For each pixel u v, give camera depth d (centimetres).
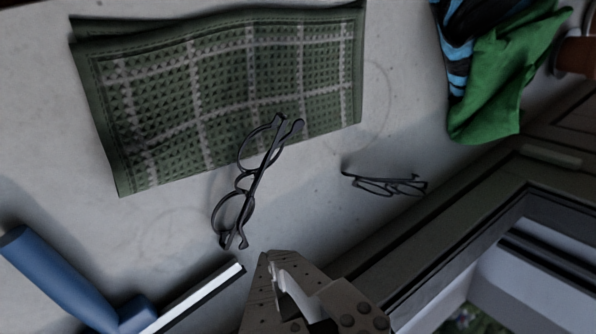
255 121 27.8
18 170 20.0
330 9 28.1
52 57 19.1
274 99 28.1
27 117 19.4
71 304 22.4
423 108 40.7
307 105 30.3
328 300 14.8
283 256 19.4
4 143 19.2
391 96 36.6
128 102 21.8
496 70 35.8
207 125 25.6
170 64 22.5
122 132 22.0
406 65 36.3
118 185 21.6
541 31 34.4
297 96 29.3
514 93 36.1
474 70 35.5
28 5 17.7
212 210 28.8
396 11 32.7
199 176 27.0
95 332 25.3
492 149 55.1
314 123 31.5
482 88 36.7
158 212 26.1
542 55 39.4
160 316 27.9
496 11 34.4
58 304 22.2
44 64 19.0
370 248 41.9
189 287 30.3
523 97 55.3
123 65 20.9
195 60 23.3
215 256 30.7
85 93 20.3
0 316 22.2
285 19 26.1
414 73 37.5
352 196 38.9
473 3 33.7
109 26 20.0
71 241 23.2
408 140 41.2
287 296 38.2
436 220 44.0
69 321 25.0
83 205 22.8
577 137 53.3
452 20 33.7
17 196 20.4
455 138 44.8
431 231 42.5
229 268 30.2
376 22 31.8
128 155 21.8
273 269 19.5
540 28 34.0
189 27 22.4
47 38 18.6
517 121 37.1
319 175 34.6
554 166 48.5
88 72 20.0
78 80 20.2
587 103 61.9
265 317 15.4
